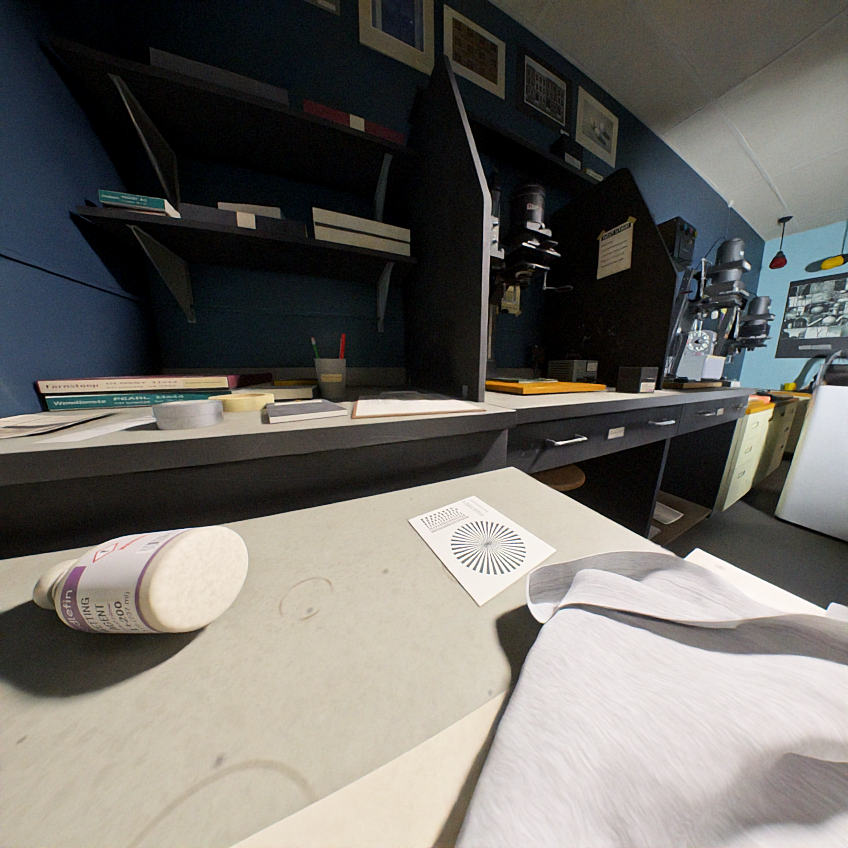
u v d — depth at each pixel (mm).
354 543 235
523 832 51
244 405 411
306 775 90
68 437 239
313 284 869
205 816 76
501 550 226
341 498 352
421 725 108
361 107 816
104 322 527
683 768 59
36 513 215
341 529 256
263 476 304
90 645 129
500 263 829
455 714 112
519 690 89
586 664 94
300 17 689
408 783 72
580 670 91
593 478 1145
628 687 82
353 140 642
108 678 114
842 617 100
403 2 789
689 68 1098
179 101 502
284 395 529
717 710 69
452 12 863
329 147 662
